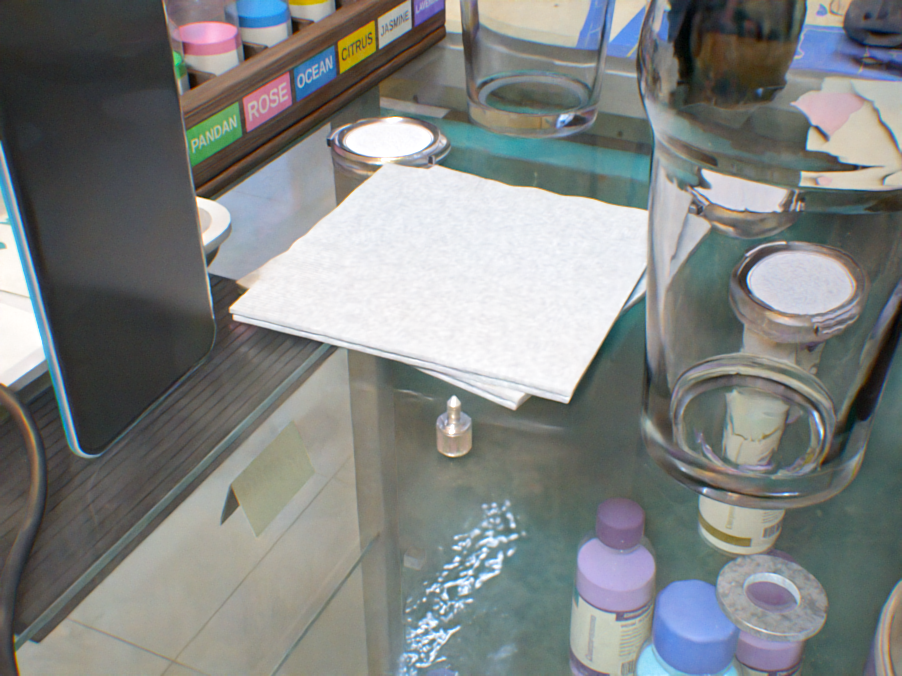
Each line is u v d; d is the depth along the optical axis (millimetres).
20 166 280
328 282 403
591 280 403
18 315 396
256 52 517
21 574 294
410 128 525
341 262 414
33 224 289
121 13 303
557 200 455
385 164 484
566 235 430
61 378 314
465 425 332
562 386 350
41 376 358
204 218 438
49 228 294
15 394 331
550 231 433
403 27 608
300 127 536
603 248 422
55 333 306
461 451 334
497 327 378
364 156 496
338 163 505
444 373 370
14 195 283
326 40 539
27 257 292
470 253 420
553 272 408
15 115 275
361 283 402
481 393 362
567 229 434
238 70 491
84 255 309
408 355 367
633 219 440
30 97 278
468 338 373
